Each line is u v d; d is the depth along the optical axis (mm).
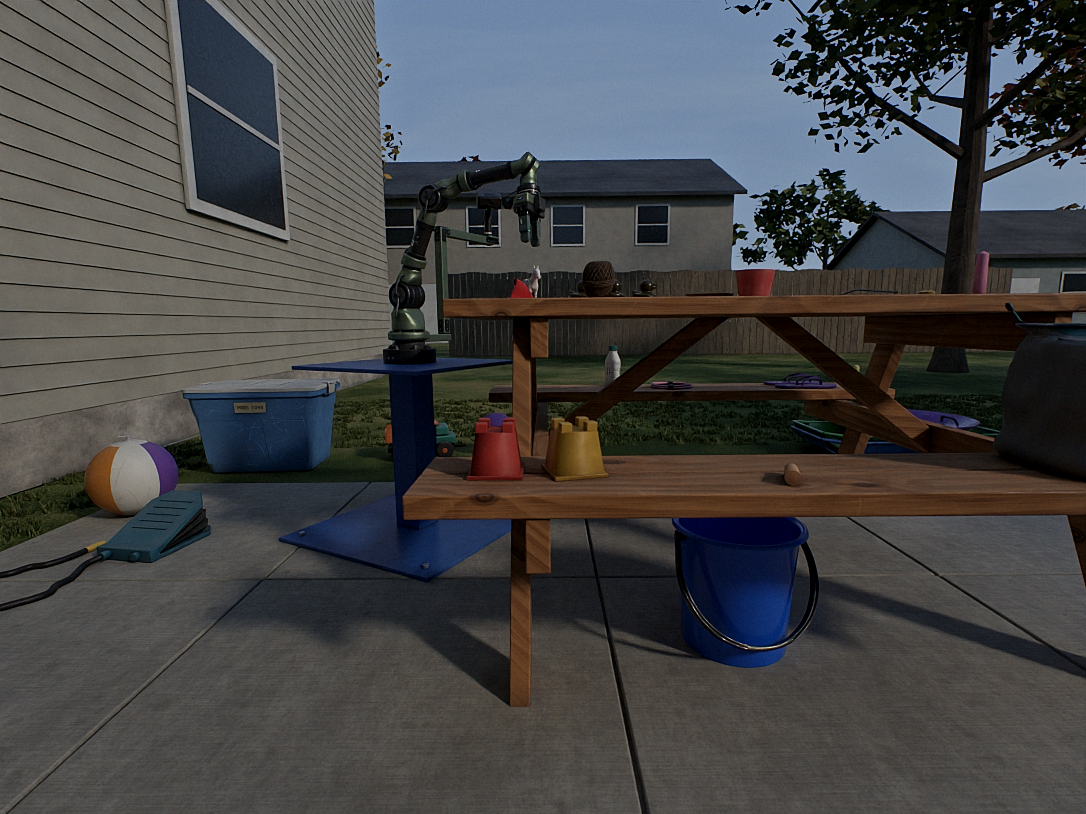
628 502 813
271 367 4522
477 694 1038
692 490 828
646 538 1782
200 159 3549
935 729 938
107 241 2837
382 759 884
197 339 3568
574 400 2047
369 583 1489
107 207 2843
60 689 1063
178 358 3382
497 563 1606
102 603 1394
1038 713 974
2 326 2287
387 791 824
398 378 1787
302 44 5162
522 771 858
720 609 1102
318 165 5488
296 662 1142
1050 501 810
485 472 896
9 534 1884
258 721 972
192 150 3479
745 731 938
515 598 1054
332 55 5876
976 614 1303
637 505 814
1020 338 1241
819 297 1138
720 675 1087
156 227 3197
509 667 1118
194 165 3493
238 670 1117
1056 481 856
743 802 799
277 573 1554
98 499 1928
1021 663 1116
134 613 1344
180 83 3369
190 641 1222
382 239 7636
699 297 1140
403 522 1866
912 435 1534
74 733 947
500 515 817
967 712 978
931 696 1021
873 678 1074
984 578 1485
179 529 1722
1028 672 1087
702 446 3103
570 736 930
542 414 1774
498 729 948
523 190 1574
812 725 950
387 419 4117
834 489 826
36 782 850
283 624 1288
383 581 1499
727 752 892
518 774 852
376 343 7321
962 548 1681
